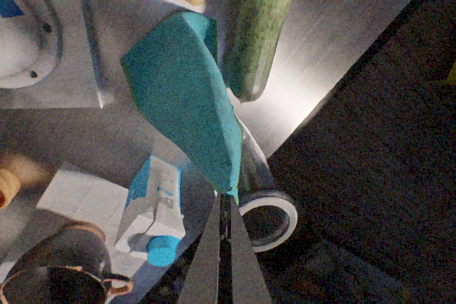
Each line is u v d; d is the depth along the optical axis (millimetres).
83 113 324
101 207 398
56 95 294
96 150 351
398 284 2141
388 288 2145
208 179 202
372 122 1521
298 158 1557
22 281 353
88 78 291
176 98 230
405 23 1262
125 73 305
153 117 283
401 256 2305
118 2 274
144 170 336
